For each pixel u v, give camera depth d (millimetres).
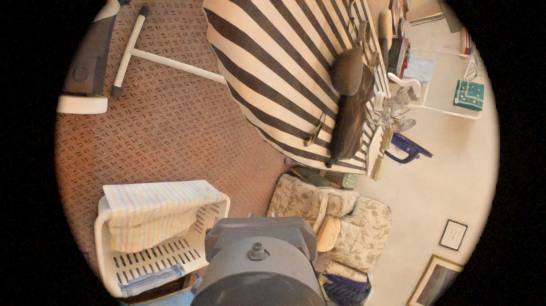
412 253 1777
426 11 273
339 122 377
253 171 1448
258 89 201
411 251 1787
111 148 711
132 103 733
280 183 1700
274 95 222
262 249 117
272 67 208
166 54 782
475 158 1605
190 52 859
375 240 1675
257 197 1577
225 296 83
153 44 729
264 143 1461
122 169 763
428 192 1806
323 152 382
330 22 276
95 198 696
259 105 213
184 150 975
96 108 511
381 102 590
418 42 2064
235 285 90
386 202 2014
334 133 387
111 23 466
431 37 1983
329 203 1561
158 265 868
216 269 112
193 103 945
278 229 194
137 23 640
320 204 1453
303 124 293
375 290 1888
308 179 1745
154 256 871
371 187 2127
